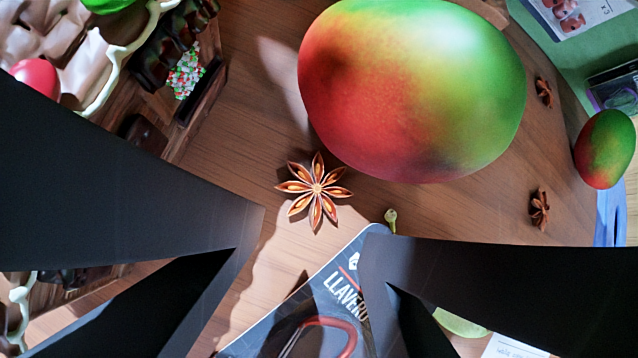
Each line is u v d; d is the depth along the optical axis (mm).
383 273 52
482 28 54
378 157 85
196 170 116
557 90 207
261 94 127
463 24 56
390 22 65
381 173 94
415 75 63
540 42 202
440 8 59
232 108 123
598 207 358
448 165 75
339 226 128
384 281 51
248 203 51
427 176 83
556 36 153
